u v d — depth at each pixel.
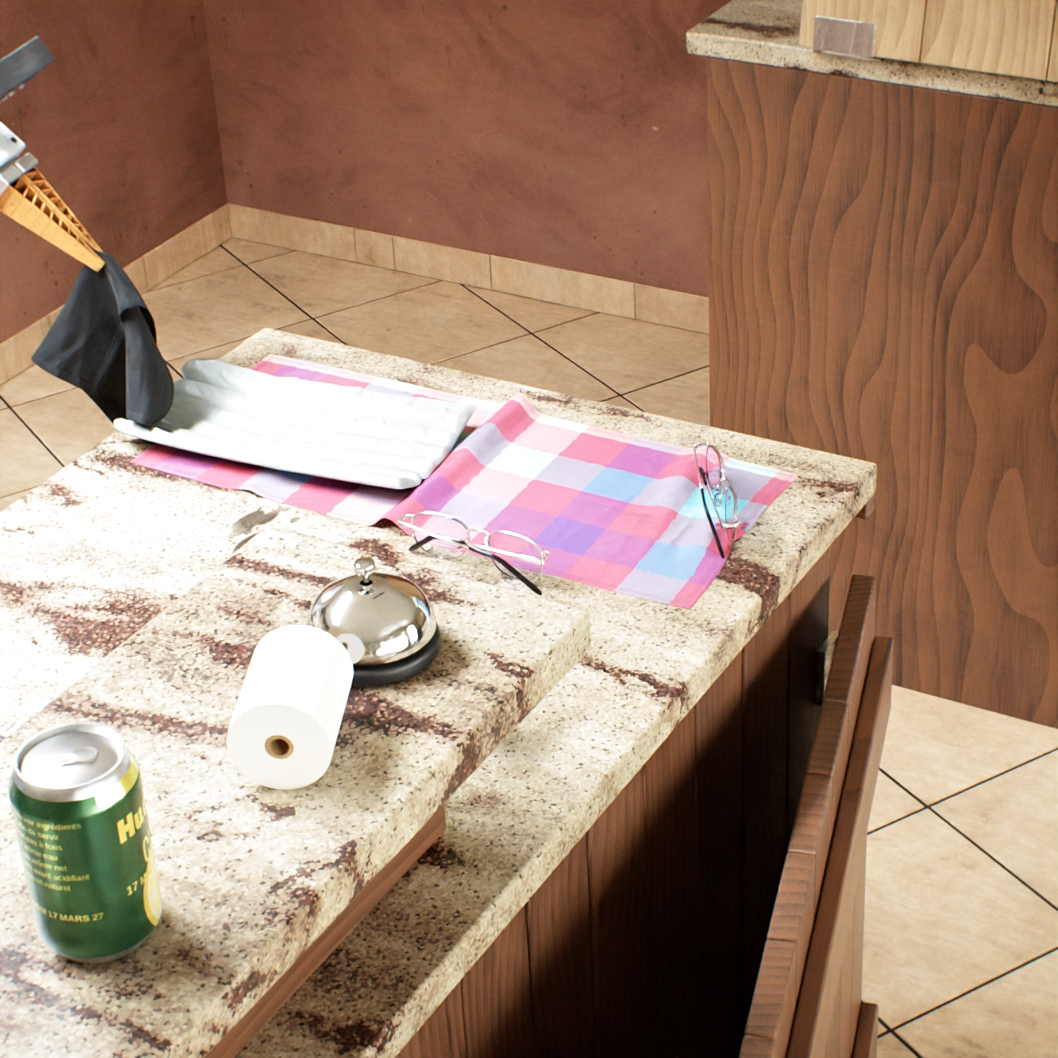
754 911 2.124
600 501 1.980
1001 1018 2.735
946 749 3.186
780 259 3.076
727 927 2.072
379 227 4.575
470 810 1.627
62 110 4.242
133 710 1.401
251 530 1.968
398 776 1.333
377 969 1.491
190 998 1.182
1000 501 3.082
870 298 3.035
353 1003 1.465
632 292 4.337
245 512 1.995
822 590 2.090
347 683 1.358
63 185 4.291
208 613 1.490
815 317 3.091
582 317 4.394
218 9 4.518
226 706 1.400
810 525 1.932
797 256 3.060
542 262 4.414
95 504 2.019
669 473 2.009
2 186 2.015
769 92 2.965
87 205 4.364
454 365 4.244
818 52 2.904
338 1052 1.428
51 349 2.083
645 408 4.068
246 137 4.637
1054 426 2.987
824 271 3.050
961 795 3.099
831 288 3.057
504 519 1.962
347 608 1.405
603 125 4.198
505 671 1.418
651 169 4.191
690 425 2.089
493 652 1.436
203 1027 1.176
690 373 4.172
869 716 2.004
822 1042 1.744
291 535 1.567
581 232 4.335
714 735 1.938
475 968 1.635
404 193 4.503
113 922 1.188
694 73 4.052
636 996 1.915
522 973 1.707
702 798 1.947
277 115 4.570
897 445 3.122
